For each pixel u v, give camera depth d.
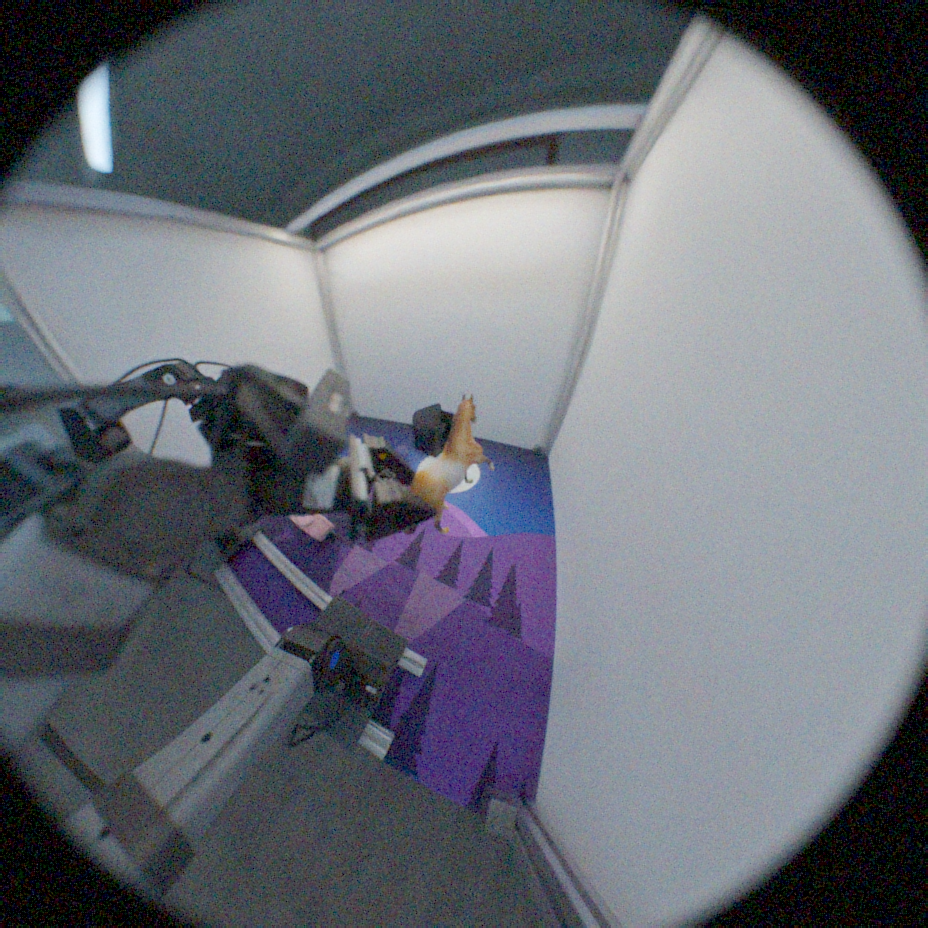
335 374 0.151
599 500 0.319
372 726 0.174
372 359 0.937
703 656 0.070
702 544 0.107
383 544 0.474
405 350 0.836
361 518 0.157
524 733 0.175
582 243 0.358
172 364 0.183
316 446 0.082
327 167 0.695
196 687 0.435
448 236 0.480
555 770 0.117
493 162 0.538
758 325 0.065
